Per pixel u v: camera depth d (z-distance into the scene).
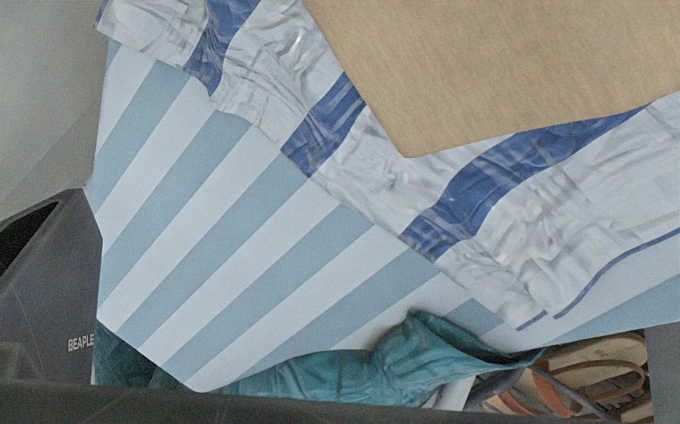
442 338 0.438
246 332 0.527
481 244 0.383
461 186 0.384
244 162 0.447
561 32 0.303
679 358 0.575
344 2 0.348
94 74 1.165
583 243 0.371
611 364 0.969
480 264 0.404
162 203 0.498
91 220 0.134
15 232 0.124
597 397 1.022
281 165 0.435
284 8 0.363
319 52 0.367
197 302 0.534
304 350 0.509
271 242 0.471
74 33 0.821
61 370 0.117
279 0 0.363
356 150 0.390
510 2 0.309
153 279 0.544
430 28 0.336
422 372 0.438
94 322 0.133
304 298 0.483
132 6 0.423
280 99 0.410
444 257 0.415
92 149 1.303
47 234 0.115
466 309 0.428
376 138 0.388
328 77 0.374
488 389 0.884
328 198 0.432
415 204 0.400
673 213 0.343
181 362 0.581
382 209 0.417
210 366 0.566
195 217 0.490
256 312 0.511
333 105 0.383
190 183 0.476
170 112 0.453
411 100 0.362
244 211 0.467
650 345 0.606
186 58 0.425
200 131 0.450
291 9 0.362
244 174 0.452
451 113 0.356
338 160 0.400
